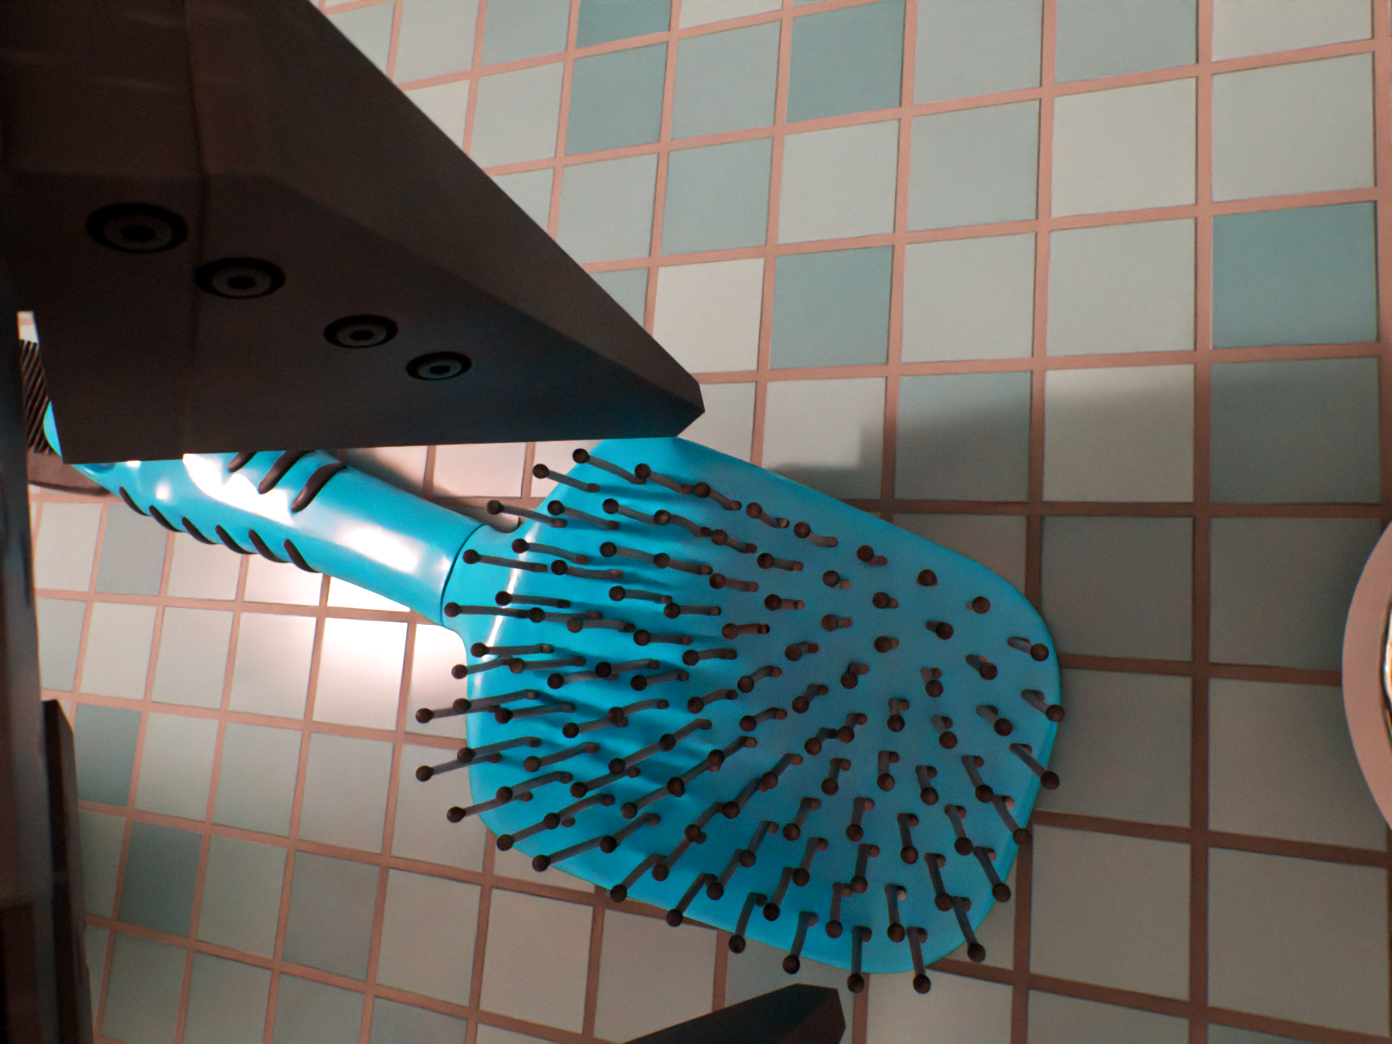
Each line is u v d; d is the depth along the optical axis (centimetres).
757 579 17.0
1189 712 16.3
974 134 19.2
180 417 13.0
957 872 16.0
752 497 17.2
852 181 20.0
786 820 16.6
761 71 21.2
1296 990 15.2
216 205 9.0
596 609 17.6
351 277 10.6
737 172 21.1
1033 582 17.5
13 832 6.5
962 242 19.0
